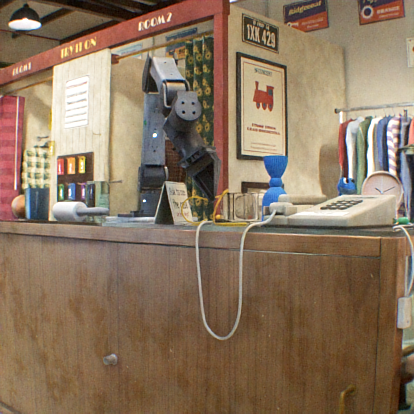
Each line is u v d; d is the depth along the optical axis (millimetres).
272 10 4533
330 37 4179
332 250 1035
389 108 3874
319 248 1053
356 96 4047
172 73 1467
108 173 3892
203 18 3255
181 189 1494
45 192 1818
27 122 5229
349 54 4076
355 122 3517
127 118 4395
